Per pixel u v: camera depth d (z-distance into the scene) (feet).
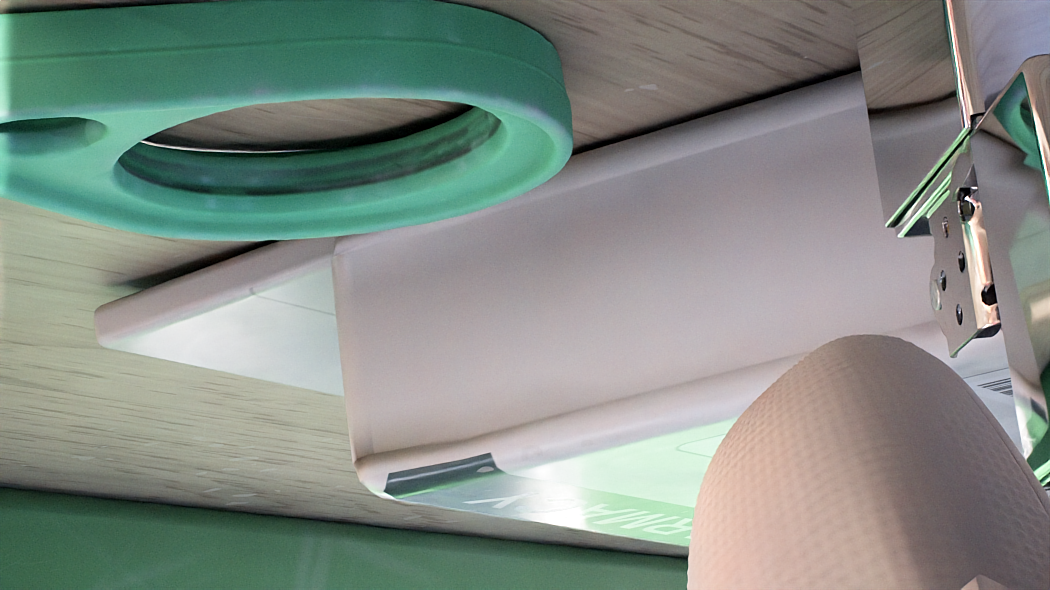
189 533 2.010
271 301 1.409
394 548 2.192
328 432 1.854
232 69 1.062
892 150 1.047
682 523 1.500
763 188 1.241
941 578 0.535
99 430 1.770
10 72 1.048
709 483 0.608
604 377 1.274
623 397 1.269
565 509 1.417
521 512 1.411
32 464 1.845
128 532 1.961
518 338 1.300
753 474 0.589
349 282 1.352
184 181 1.218
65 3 1.060
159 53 1.059
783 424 0.592
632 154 1.284
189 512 2.024
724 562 0.579
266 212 1.237
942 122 0.980
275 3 1.072
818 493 0.565
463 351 1.316
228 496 2.027
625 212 1.279
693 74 1.226
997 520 0.557
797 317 1.225
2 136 1.110
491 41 1.110
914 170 1.020
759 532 0.574
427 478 1.320
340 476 2.003
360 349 1.342
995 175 0.926
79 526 1.925
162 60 1.059
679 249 1.258
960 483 0.561
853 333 1.213
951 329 1.012
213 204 1.225
